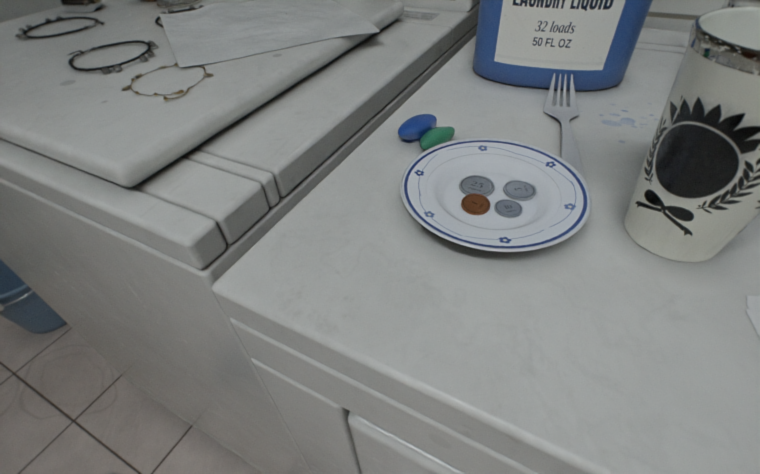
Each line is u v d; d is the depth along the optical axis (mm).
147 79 398
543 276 223
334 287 225
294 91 418
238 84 378
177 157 322
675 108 189
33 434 1086
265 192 313
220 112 345
